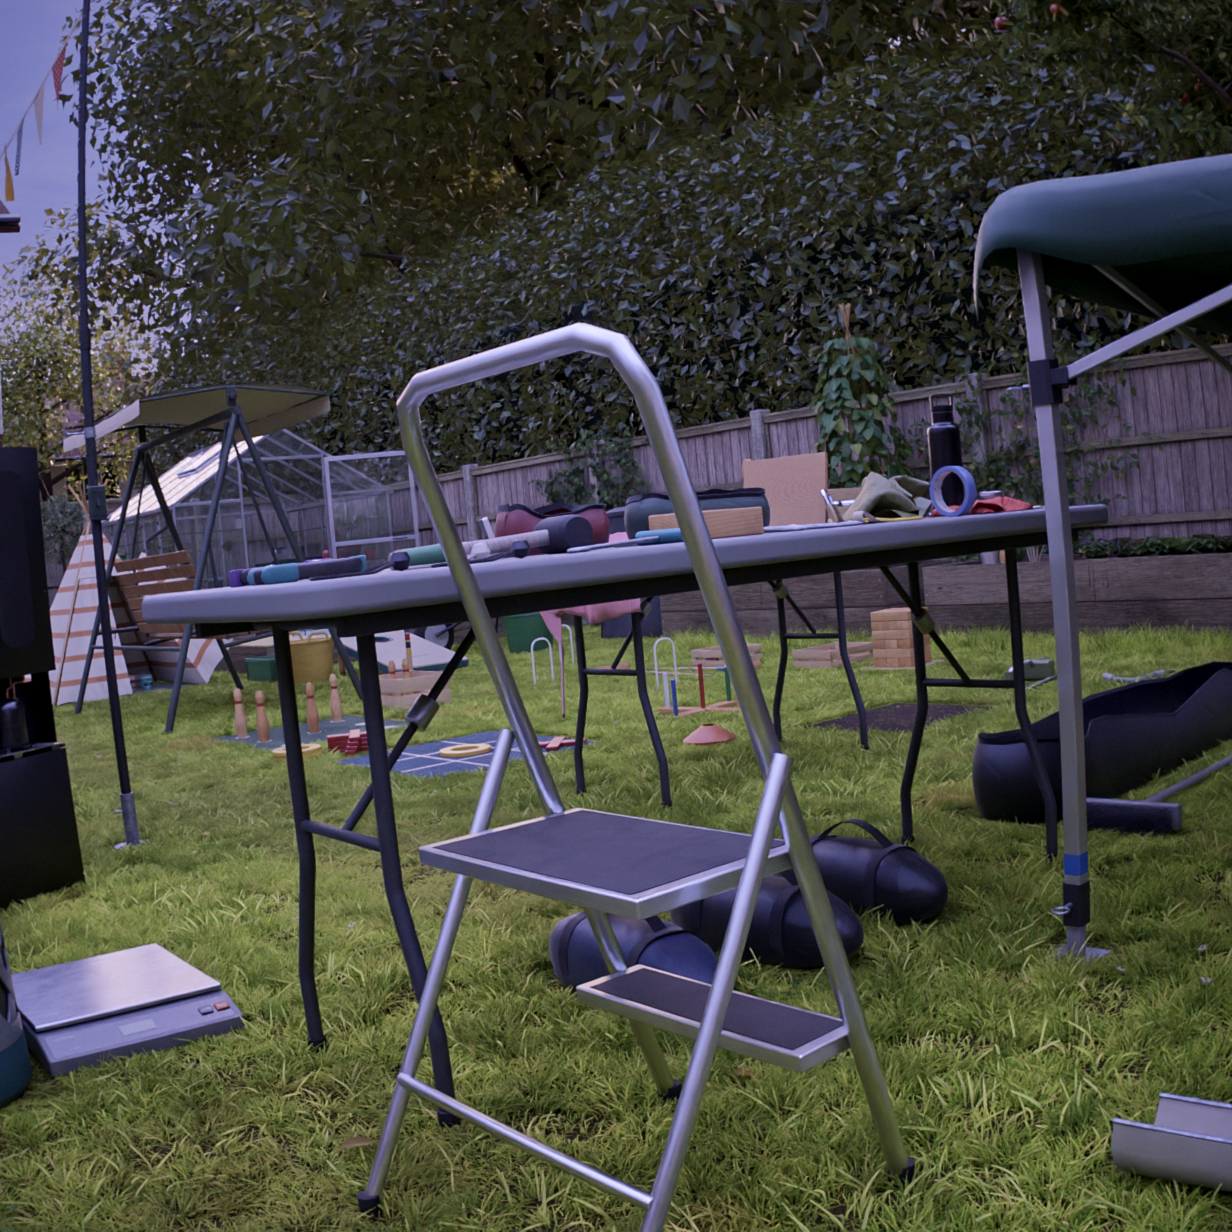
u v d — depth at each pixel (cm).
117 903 290.1
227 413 666.3
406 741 184.4
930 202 870.3
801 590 808.3
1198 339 236.3
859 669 625.6
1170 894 224.0
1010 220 191.2
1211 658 535.6
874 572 761.2
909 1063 169.3
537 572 162.6
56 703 872.7
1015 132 830.0
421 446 144.4
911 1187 134.6
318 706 691.2
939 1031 181.5
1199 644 571.8
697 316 1121.6
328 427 1564.1
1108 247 181.9
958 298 873.9
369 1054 194.1
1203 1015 168.7
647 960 197.3
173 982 213.7
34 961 246.5
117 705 363.8
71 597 875.3
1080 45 558.5
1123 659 559.3
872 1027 180.6
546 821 150.6
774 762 120.0
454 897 149.9
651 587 182.1
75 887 311.5
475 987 220.3
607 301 1178.7
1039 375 196.4
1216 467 685.3
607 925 160.2
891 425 869.5
